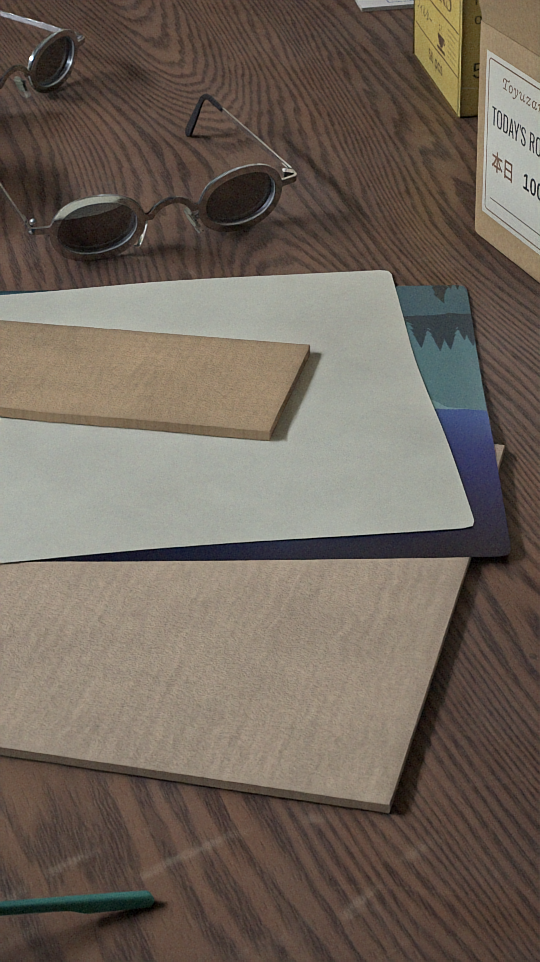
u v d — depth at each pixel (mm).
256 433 774
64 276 911
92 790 611
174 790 610
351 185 990
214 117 1070
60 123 1067
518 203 893
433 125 1053
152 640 669
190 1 1231
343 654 660
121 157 1026
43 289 901
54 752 621
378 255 923
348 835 591
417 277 902
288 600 686
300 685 646
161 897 571
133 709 638
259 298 885
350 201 974
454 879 575
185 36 1178
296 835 592
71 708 639
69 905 558
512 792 606
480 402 801
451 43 1058
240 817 599
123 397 798
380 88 1100
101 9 1222
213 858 584
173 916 565
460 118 1061
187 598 689
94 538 720
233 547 714
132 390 803
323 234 943
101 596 691
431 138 1039
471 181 991
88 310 878
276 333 856
